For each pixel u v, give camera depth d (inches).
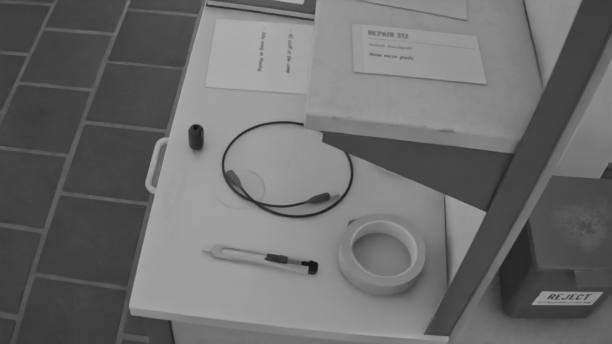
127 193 77.74
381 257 33.55
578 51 17.80
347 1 24.32
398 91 21.78
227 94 39.28
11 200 75.87
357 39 23.05
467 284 27.44
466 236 30.67
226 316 31.09
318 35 23.09
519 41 23.82
